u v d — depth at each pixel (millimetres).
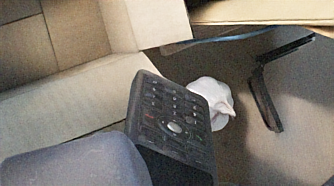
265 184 542
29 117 331
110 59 407
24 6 410
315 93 583
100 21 445
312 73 581
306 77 576
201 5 454
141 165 85
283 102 558
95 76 370
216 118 465
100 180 76
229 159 519
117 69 379
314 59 583
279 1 345
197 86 468
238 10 373
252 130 535
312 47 582
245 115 531
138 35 397
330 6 294
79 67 413
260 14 343
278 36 556
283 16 320
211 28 498
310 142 577
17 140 315
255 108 538
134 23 396
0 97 357
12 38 403
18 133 319
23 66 408
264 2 360
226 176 516
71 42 430
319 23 296
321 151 586
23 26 409
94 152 77
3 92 387
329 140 593
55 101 346
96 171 76
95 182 75
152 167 253
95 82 366
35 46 414
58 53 423
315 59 584
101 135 79
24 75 408
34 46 414
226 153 517
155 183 243
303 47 575
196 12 425
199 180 266
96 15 443
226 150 517
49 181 75
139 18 392
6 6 401
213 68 512
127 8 395
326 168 590
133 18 395
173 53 489
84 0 437
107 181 76
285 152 558
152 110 301
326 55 593
